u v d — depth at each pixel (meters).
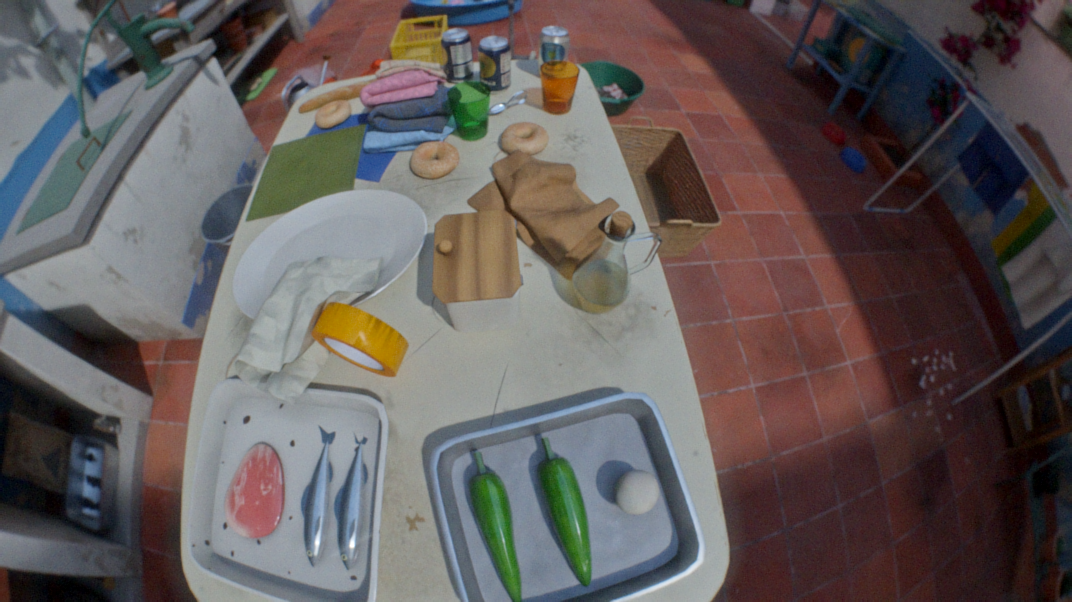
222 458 0.392
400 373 0.471
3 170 0.534
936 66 1.365
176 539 0.821
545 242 0.546
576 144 0.691
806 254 1.473
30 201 0.662
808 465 1.040
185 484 0.368
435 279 0.429
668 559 0.363
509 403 0.458
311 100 0.741
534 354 0.490
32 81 0.574
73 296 0.813
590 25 2.482
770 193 1.646
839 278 1.418
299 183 0.634
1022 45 0.680
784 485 1.013
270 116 1.905
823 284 1.398
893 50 1.670
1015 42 0.702
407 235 0.561
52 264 0.652
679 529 0.375
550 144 0.688
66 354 0.656
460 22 2.380
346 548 0.346
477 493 0.370
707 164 1.715
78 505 0.704
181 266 1.100
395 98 0.644
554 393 0.465
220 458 0.390
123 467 0.855
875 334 1.283
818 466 1.035
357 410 0.437
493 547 0.345
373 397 0.454
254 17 2.094
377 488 0.365
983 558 0.709
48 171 0.744
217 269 1.323
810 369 1.211
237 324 0.493
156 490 0.891
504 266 0.439
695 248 1.458
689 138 1.811
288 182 0.636
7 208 0.588
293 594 0.308
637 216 0.607
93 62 0.923
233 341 0.479
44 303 0.795
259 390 0.420
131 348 1.150
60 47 0.640
